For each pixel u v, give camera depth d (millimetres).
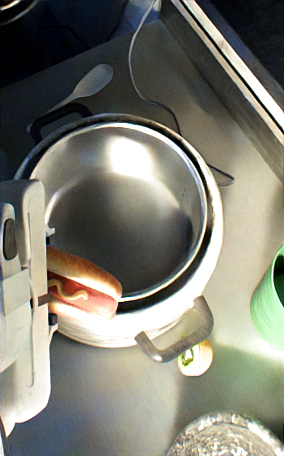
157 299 867
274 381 866
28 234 517
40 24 1787
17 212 515
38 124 917
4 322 427
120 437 823
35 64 1586
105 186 950
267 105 1024
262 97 1029
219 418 748
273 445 734
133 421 834
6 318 431
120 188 949
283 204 1015
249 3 507
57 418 833
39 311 547
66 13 1995
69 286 588
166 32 1210
